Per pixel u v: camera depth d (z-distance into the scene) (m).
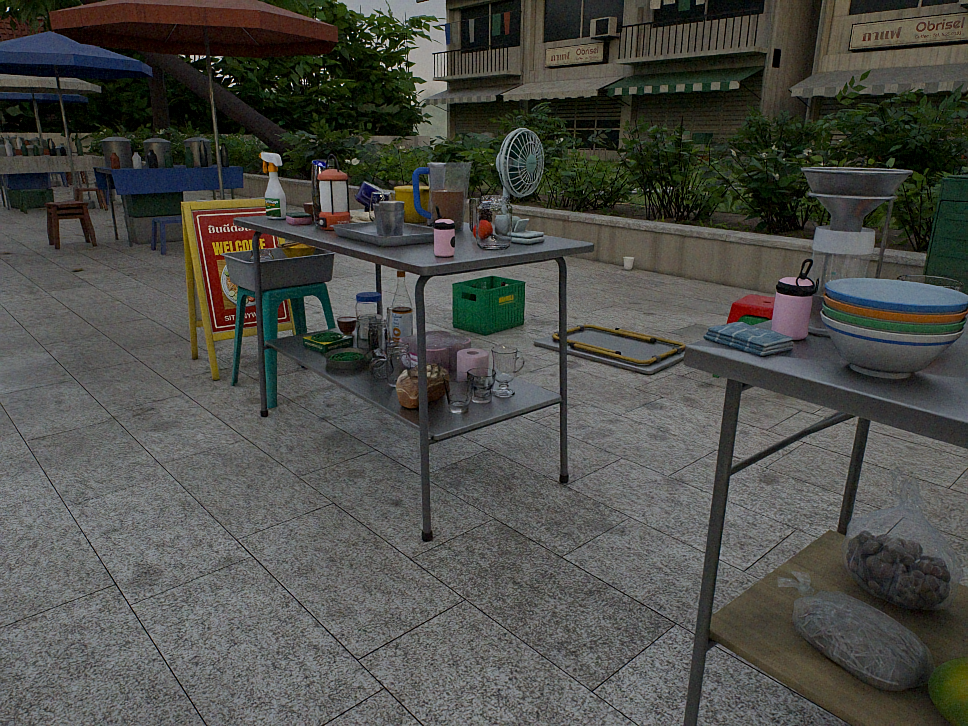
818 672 1.048
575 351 3.447
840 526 1.428
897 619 1.165
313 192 2.209
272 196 2.376
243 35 7.250
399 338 2.491
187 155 6.769
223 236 3.058
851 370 0.888
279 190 2.377
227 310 3.078
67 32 6.075
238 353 2.989
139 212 6.722
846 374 0.873
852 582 1.262
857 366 0.882
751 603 1.203
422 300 1.694
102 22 5.313
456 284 3.854
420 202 2.327
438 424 1.863
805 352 0.962
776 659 1.073
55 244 6.459
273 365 2.742
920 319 0.791
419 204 2.151
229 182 7.014
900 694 1.007
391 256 1.696
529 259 1.791
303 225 2.262
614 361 3.297
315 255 2.781
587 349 3.432
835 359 0.932
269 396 2.752
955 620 1.164
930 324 0.794
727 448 1.012
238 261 2.694
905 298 0.912
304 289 2.792
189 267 3.121
